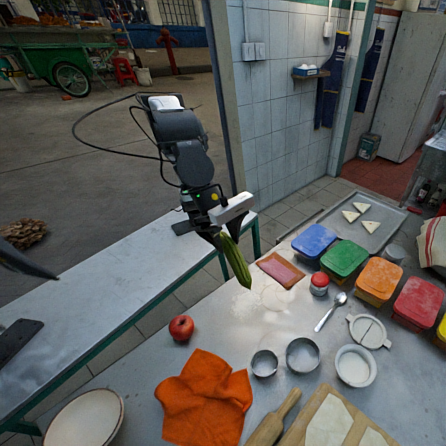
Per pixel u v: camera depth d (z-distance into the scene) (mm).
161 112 432
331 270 771
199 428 499
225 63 1565
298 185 2848
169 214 977
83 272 745
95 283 720
